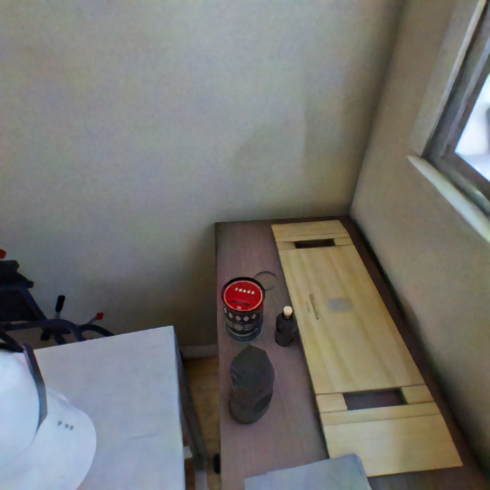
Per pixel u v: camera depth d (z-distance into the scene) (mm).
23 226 967
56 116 767
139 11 646
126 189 909
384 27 695
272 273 808
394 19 686
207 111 784
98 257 1069
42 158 833
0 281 895
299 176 922
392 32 702
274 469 508
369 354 630
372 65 743
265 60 720
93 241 1024
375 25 691
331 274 785
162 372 593
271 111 795
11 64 691
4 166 839
